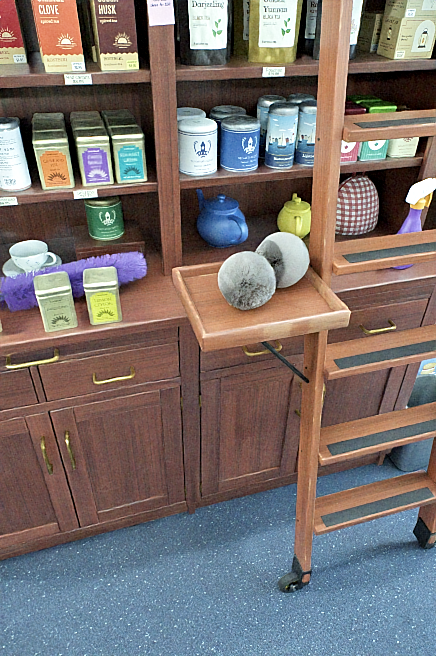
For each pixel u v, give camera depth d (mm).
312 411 1149
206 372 1283
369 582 1507
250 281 882
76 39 945
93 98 1243
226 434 1465
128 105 1276
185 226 1503
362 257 998
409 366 1521
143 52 1102
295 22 1065
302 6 1158
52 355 1107
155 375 1237
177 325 1138
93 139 1056
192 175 1175
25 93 1194
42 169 1062
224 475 1582
